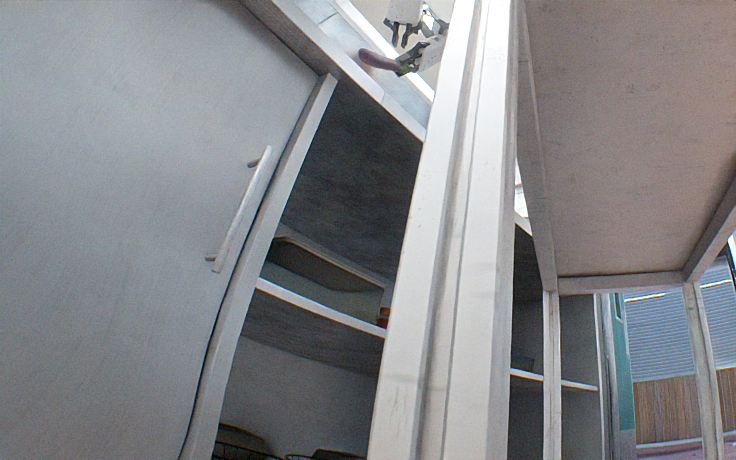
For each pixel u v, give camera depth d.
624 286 0.965
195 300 0.387
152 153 0.411
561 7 0.436
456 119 0.198
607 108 0.544
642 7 0.431
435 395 0.116
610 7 0.433
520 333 1.513
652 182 0.672
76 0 0.366
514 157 0.214
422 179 0.174
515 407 1.306
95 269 0.293
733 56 0.472
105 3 0.403
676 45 0.464
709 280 5.082
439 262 0.148
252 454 0.603
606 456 1.934
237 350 0.889
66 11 0.350
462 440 0.100
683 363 4.540
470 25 0.251
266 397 0.884
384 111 0.772
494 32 0.243
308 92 0.673
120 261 0.325
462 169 0.184
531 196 0.639
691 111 0.543
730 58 0.474
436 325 0.134
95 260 0.297
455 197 0.173
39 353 0.221
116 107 0.386
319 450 0.777
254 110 0.567
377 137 0.832
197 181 0.452
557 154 0.622
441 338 0.131
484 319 0.128
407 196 1.001
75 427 0.223
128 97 0.404
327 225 1.170
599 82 0.511
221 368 0.357
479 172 0.173
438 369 0.123
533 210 0.673
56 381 0.223
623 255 0.901
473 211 0.160
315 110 0.648
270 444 0.800
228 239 0.424
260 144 0.556
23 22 0.292
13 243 0.230
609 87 0.517
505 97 0.204
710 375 0.766
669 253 0.893
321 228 1.192
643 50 0.472
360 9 3.175
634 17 0.440
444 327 0.134
